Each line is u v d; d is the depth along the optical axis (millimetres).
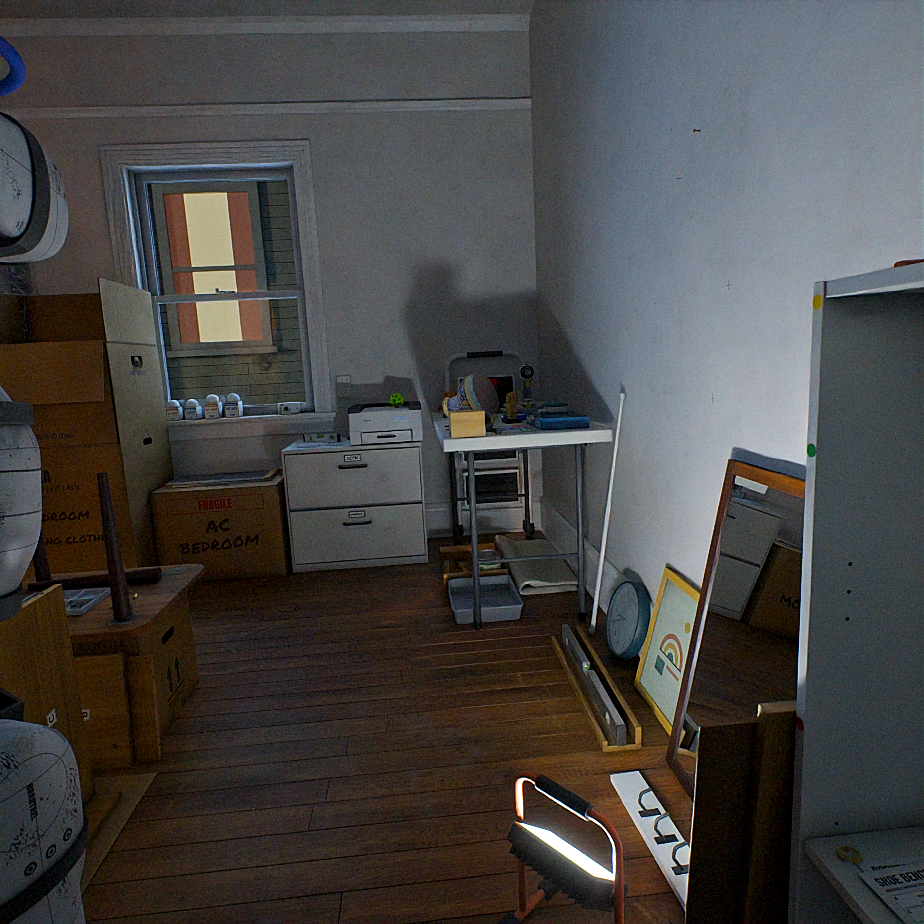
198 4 2850
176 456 3309
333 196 3171
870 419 631
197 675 1958
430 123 3156
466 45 3113
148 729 1567
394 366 3332
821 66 1020
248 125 3086
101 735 1542
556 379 3006
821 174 1036
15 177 381
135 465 2723
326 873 1196
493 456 3375
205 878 1199
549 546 3169
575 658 1918
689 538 1632
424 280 3275
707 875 774
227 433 3296
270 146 3091
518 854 987
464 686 1860
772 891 766
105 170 3041
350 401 3341
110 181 3059
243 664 2074
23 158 391
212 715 1775
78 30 2946
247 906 1132
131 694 1560
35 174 401
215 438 3297
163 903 1147
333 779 1470
